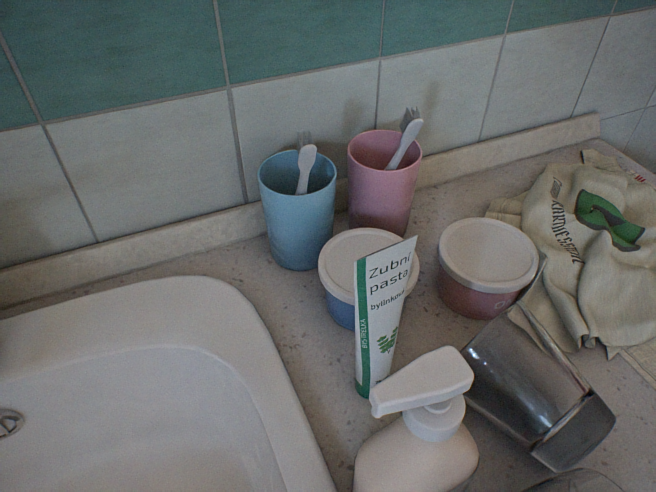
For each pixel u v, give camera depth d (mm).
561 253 468
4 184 402
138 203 466
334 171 444
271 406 375
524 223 511
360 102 496
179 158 453
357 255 432
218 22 390
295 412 371
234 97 436
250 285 478
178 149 447
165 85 404
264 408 375
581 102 641
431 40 483
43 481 455
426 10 459
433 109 543
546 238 498
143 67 387
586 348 431
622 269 447
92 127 402
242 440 427
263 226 526
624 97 674
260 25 404
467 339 436
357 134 522
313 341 433
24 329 422
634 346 432
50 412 424
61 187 424
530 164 627
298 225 443
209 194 494
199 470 468
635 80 659
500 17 499
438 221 547
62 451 454
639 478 353
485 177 606
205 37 392
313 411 387
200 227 502
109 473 466
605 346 433
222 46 403
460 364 229
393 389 219
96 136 408
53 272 462
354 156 496
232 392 416
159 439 479
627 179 600
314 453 349
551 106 622
